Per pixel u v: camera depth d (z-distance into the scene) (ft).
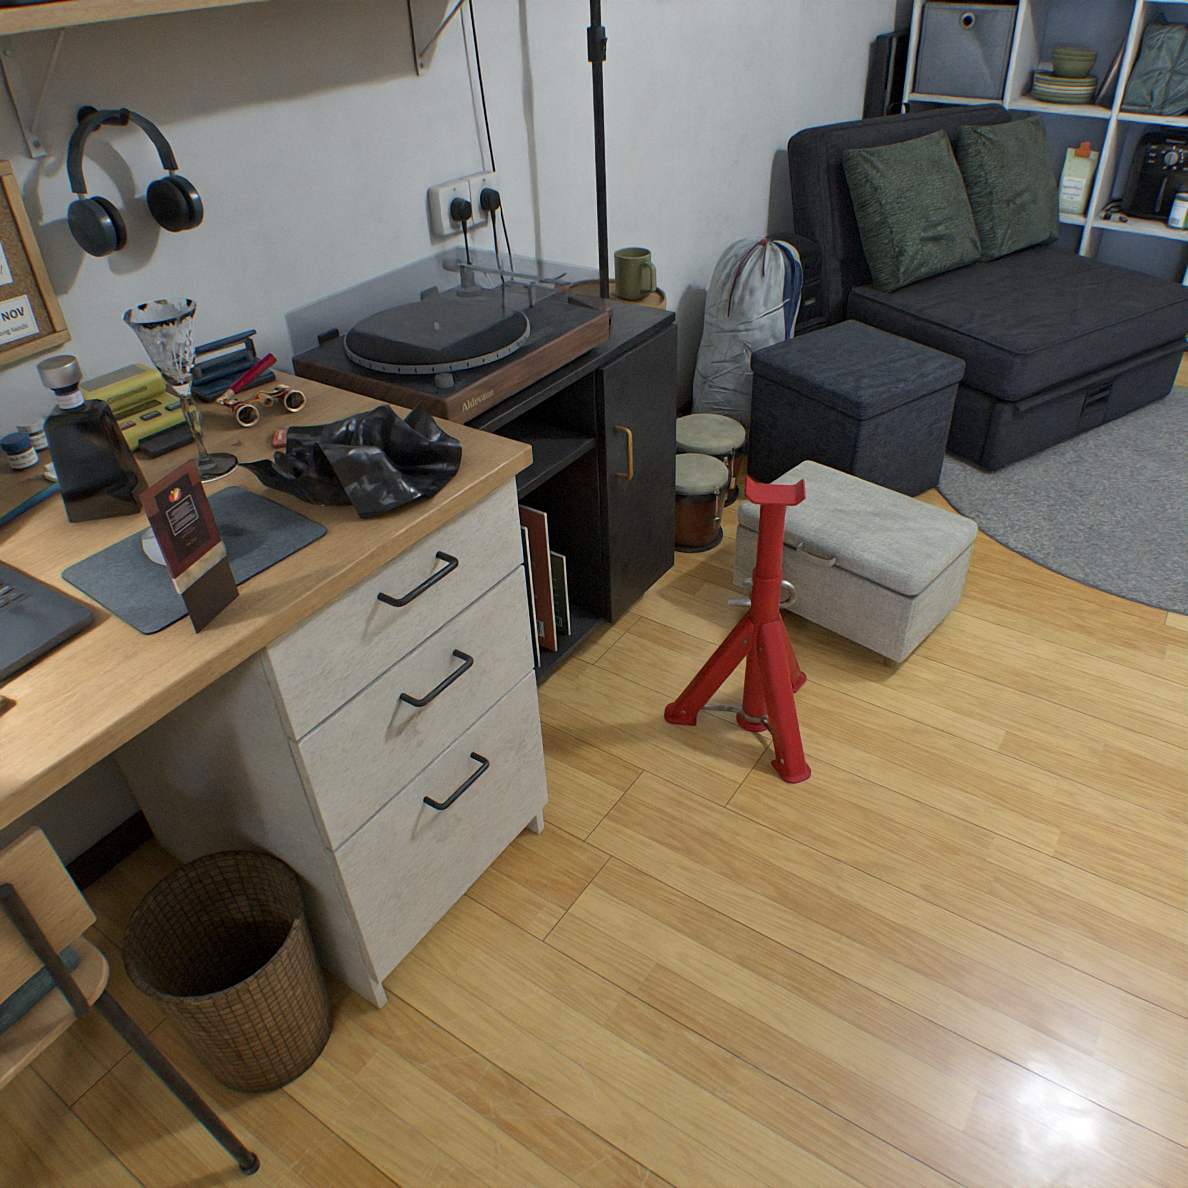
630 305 5.790
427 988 4.415
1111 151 9.984
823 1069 4.037
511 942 4.610
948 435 8.417
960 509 7.745
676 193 7.817
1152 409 9.215
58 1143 3.821
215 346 4.101
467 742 4.139
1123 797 5.221
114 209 3.700
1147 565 7.009
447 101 5.378
